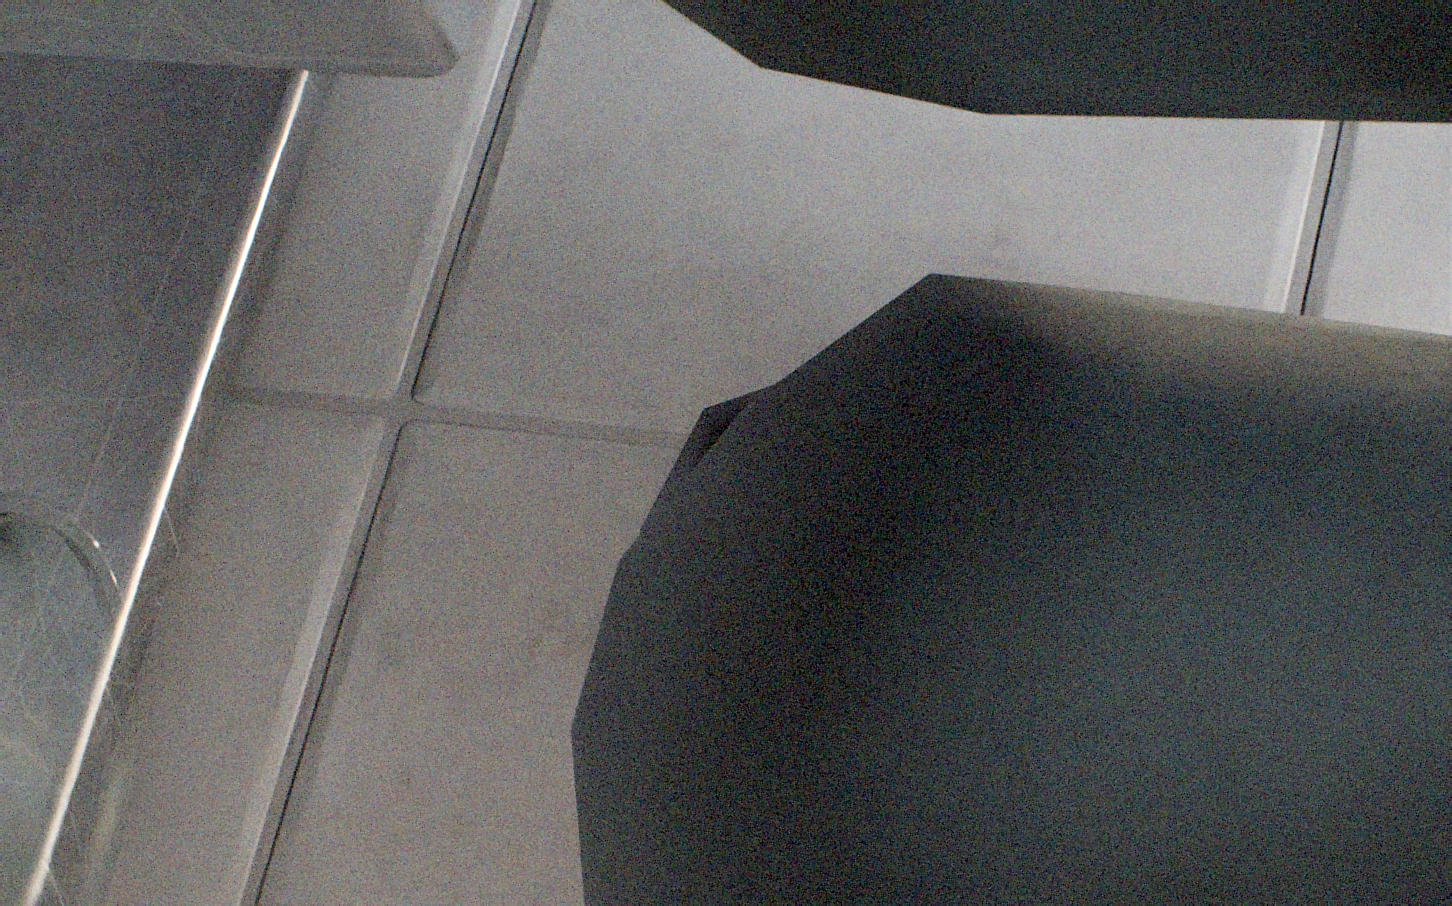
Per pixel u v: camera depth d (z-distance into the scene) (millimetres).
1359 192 662
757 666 88
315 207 711
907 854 86
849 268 679
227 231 693
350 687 669
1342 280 656
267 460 691
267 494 688
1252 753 85
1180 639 85
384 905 651
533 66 712
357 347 696
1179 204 669
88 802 663
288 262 707
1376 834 85
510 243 697
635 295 687
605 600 664
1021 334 91
